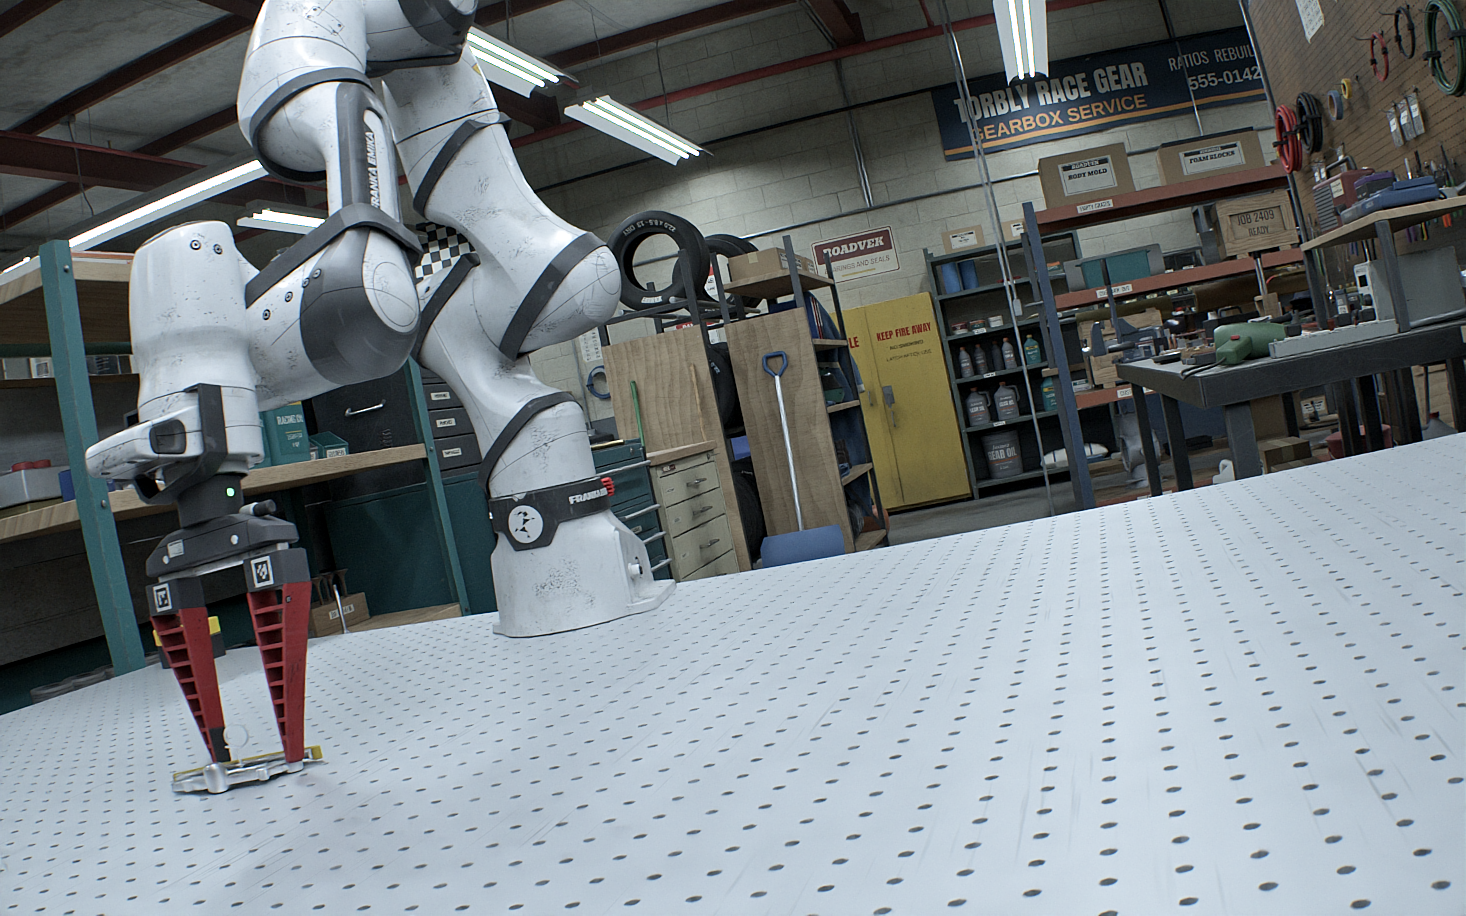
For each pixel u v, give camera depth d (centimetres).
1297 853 34.2
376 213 84.8
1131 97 934.0
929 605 93.2
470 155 116.0
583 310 117.5
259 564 75.0
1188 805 41.0
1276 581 72.3
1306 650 55.8
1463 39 228.4
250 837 60.8
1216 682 55.0
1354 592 64.1
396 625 244.9
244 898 50.3
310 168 95.4
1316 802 37.6
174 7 664.6
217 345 77.7
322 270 80.7
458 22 106.4
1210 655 59.9
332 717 94.6
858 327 955.7
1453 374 307.3
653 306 665.2
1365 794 36.9
